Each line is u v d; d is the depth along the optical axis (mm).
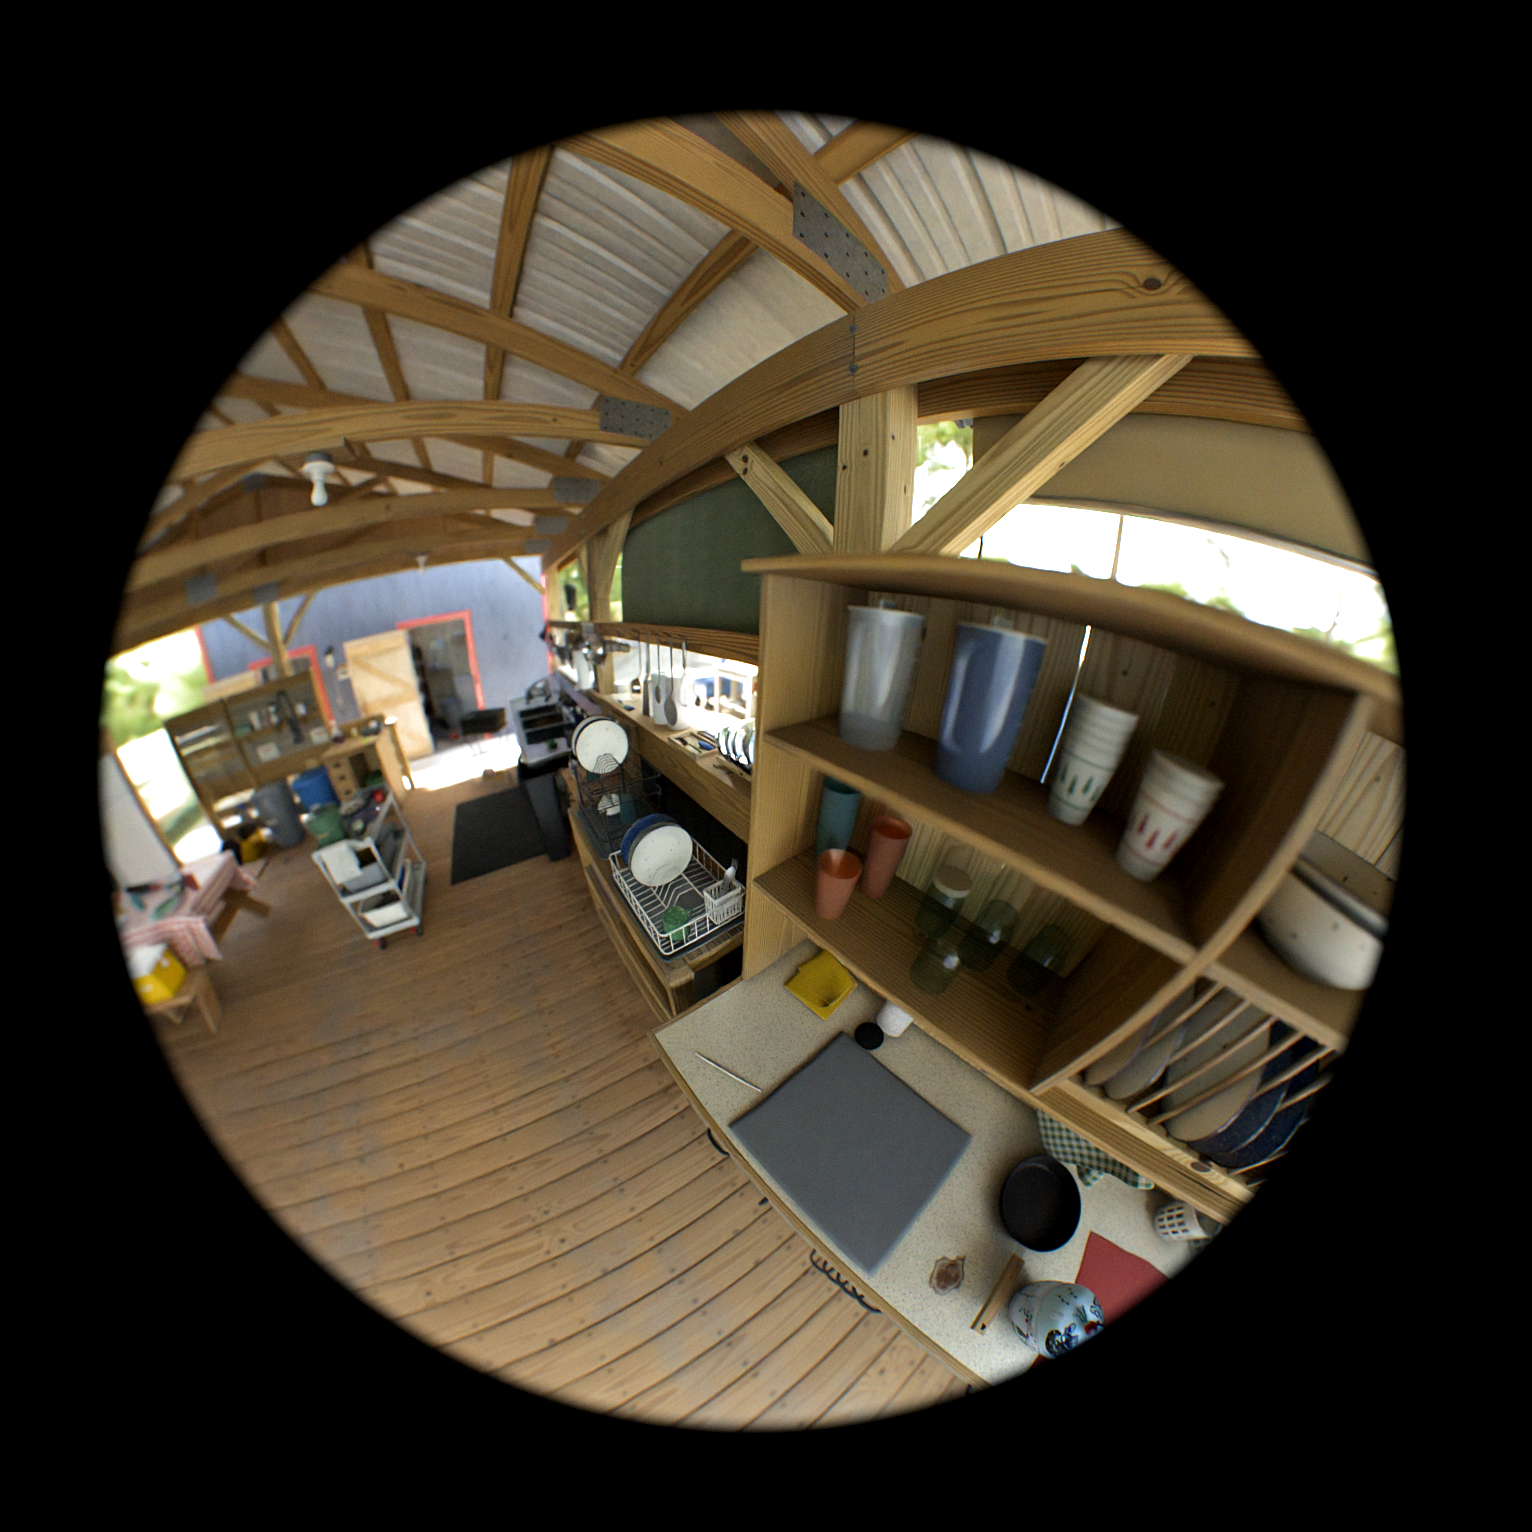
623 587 2180
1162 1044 184
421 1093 883
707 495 1271
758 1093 651
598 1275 467
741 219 181
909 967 537
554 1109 1045
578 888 2374
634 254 379
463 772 3872
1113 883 251
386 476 1446
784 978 964
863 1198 409
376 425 482
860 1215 376
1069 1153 339
